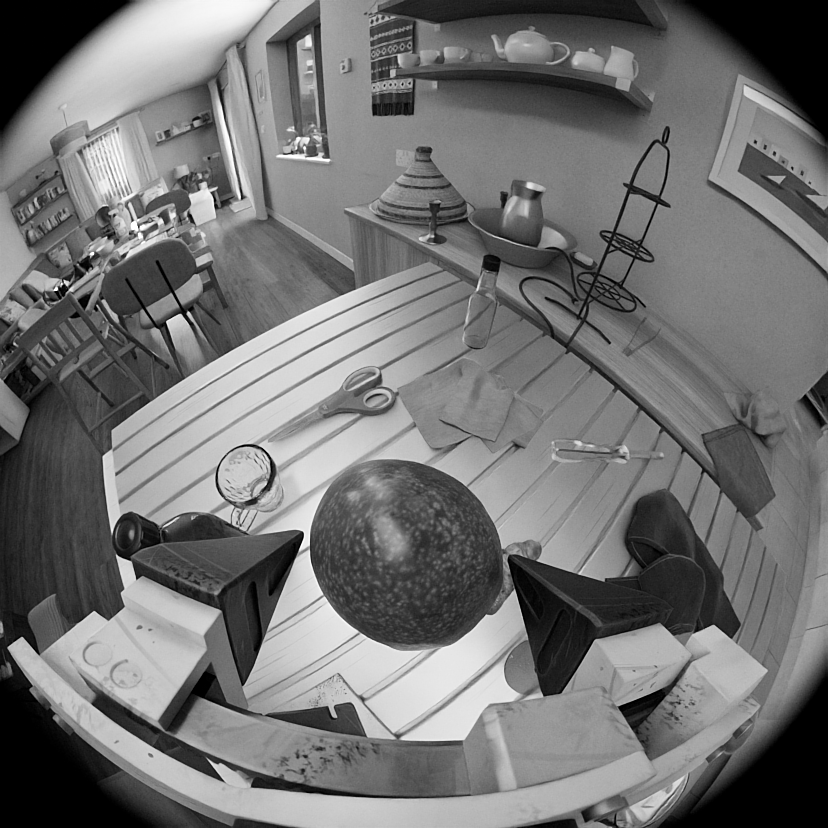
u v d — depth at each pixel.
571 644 0.054
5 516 0.791
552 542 0.329
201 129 2.964
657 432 0.422
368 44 0.760
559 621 0.063
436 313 0.594
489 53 0.532
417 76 0.668
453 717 0.211
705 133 0.290
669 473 0.376
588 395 0.466
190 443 0.398
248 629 0.055
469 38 0.519
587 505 0.355
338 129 1.342
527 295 0.658
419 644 0.082
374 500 0.087
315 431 0.418
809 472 1.098
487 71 0.485
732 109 0.180
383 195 0.928
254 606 0.061
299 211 2.456
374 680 0.238
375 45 0.739
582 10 0.225
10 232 1.282
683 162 0.392
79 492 1.050
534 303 0.640
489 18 0.415
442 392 0.456
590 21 0.255
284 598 0.286
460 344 0.527
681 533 0.300
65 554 0.825
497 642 0.262
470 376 0.432
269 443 0.404
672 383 0.512
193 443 0.398
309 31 1.044
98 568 0.844
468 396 0.424
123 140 2.092
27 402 1.383
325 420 0.429
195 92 2.354
